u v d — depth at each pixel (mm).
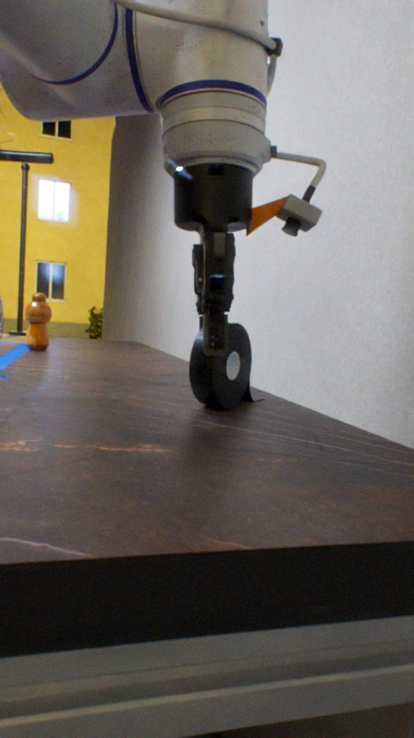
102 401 493
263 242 991
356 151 681
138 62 455
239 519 217
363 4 683
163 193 2087
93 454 303
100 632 177
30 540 184
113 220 4421
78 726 189
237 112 442
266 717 210
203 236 461
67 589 173
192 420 429
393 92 609
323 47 787
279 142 936
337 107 736
